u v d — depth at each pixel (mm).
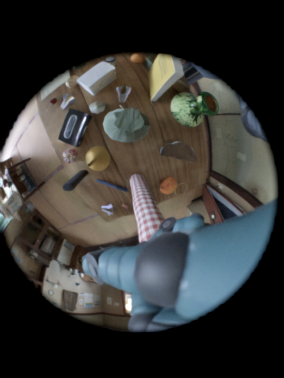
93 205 406
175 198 1386
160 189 405
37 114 441
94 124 240
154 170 358
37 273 607
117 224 1518
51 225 1317
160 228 59
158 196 429
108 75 121
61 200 1124
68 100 166
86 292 1320
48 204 1120
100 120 237
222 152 815
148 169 353
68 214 1276
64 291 834
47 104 140
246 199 614
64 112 188
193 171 382
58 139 213
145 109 235
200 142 311
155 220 152
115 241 1813
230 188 863
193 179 405
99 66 84
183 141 306
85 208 1256
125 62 111
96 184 354
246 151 461
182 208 1539
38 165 792
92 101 194
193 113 184
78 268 1349
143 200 201
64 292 813
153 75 131
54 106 159
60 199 1113
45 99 121
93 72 95
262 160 295
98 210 425
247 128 77
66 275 1222
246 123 71
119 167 333
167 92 200
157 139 296
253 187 493
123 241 1846
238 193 735
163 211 1500
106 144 284
